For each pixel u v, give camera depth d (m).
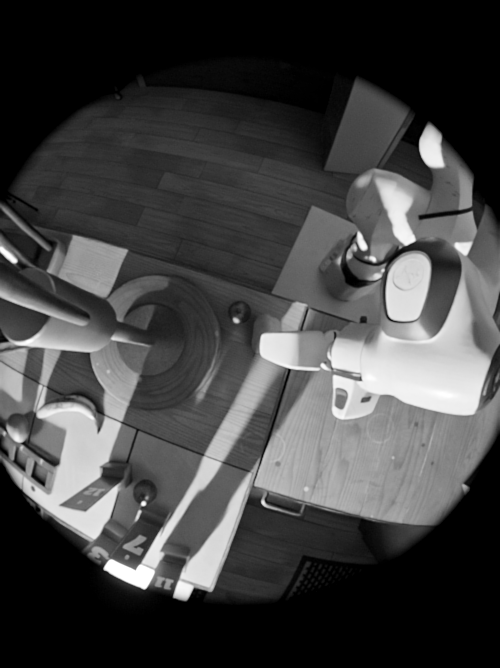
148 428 0.573
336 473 0.546
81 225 1.826
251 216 1.790
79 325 0.267
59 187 1.899
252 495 1.500
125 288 0.592
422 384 0.212
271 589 1.385
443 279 0.200
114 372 0.561
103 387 0.590
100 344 0.328
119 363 0.564
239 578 1.408
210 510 0.540
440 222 0.353
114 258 0.642
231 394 0.580
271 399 0.576
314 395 0.575
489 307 0.235
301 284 0.739
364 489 0.537
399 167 1.836
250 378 0.585
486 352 0.171
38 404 0.588
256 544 1.447
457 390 0.186
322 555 1.420
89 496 0.424
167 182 1.858
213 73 1.815
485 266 0.252
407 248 0.237
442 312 0.201
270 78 1.747
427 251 0.214
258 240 1.759
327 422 0.564
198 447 0.564
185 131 1.938
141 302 0.585
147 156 1.908
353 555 1.409
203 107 1.980
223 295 0.618
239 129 1.924
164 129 1.951
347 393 0.302
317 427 0.563
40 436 0.574
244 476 0.551
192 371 0.557
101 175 1.896
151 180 1.867
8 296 0.117
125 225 1.810
